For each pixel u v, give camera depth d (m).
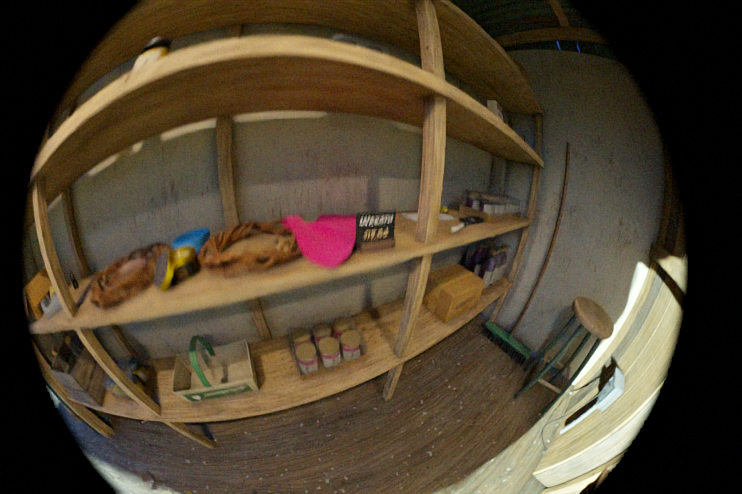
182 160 0.364
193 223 0.452
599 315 0.350
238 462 0.424
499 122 0.375
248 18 0.189
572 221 0.603
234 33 0.216
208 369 0.505
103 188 0.215
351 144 0.582
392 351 0.661
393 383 0.725
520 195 0.900
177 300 0.223
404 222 0.593
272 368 0.572
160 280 0.228
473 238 0.514
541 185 0.745
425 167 0.379
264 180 0.512
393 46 0.449
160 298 0.219
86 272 0.212
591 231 0.491
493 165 0.957
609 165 0.274
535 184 0.758
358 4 0.207
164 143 0.308
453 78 0.607
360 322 0.803
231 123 0.389
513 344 0.923
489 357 0.974
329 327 0.641
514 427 0.502
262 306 0.672
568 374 0.457
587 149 0.379
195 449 0.389
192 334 0.564
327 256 0.367
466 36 0.261
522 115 0.680
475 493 0.262
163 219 0.393
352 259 0.362
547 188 0.712
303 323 0.792
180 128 0.318
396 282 0.949
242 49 0.122
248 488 0.315
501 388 0.750
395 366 0.618
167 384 0.385
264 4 0.152
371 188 0.683
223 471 0.350
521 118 0.697
